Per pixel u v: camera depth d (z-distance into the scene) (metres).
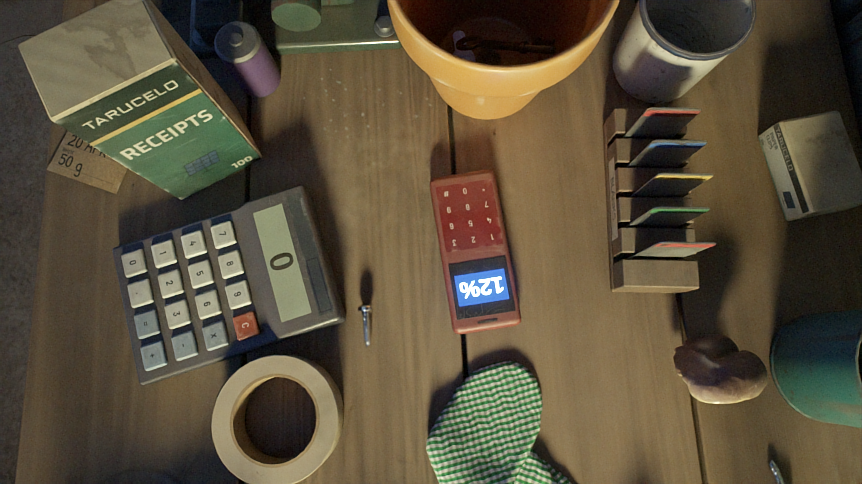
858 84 0.454
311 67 0.455
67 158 0.436
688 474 0.388
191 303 0.402
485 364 0.405
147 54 0.292
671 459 0.390
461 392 0.396
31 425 0.399
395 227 0.426
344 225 0.427
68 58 0.292
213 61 0.457
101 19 0.296
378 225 0.427
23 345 1.161
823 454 0.389
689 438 0.393
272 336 0.393
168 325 0.397
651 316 0.410
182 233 0.413
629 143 0.405
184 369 0.394
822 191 0.397
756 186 0.430
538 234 0.424
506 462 0.380
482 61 0.454
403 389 0.401
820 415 0.373
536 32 0.438
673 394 0.399
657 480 0.387
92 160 0.435
